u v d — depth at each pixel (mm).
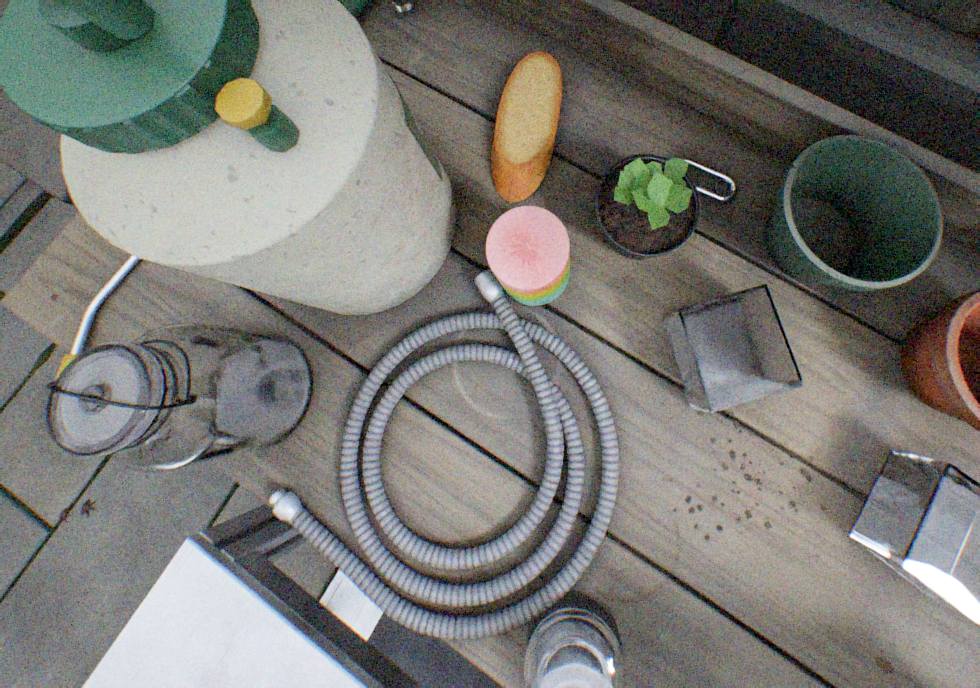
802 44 691
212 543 463
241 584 439
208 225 280
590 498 474
